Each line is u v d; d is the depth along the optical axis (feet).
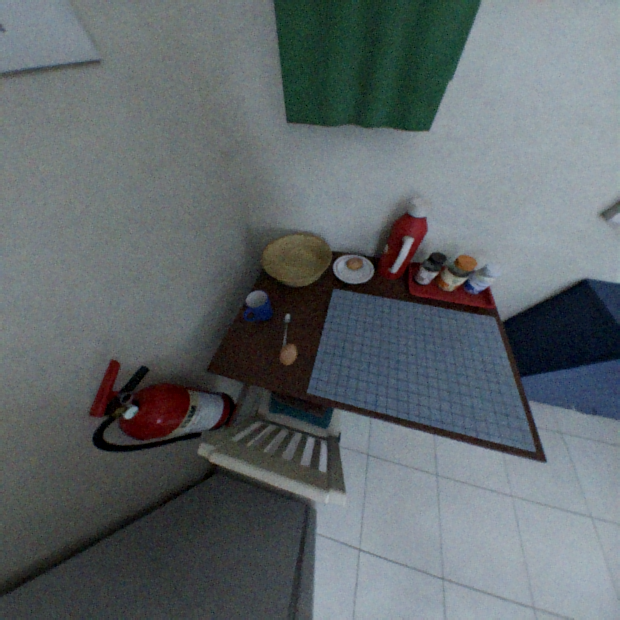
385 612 2.337
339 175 1.873
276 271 2.485
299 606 1.340
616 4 0.851
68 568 1.127
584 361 2.011
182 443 2.300
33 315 0.956
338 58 1.092
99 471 1.416
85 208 1.071
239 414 3.700
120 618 0.977
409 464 3.205
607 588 2.347
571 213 1.648
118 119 1.123
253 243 3.003
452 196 1.783
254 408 3.757
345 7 0.942
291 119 1.431
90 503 1.386
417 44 1.005
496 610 2.306
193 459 2.581
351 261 2.394
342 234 2.475
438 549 2.639
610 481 2.967
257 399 3.850
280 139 1.728
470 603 2.350
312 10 0.995
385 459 3.254
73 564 1.159
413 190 1.824
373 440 3.415
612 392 2.383
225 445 1.425
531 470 3.099
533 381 2.689
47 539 1.156
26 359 0.959
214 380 2.716
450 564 2.554
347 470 3.181
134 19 1.074
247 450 1.436
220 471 3.204
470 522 2.783
